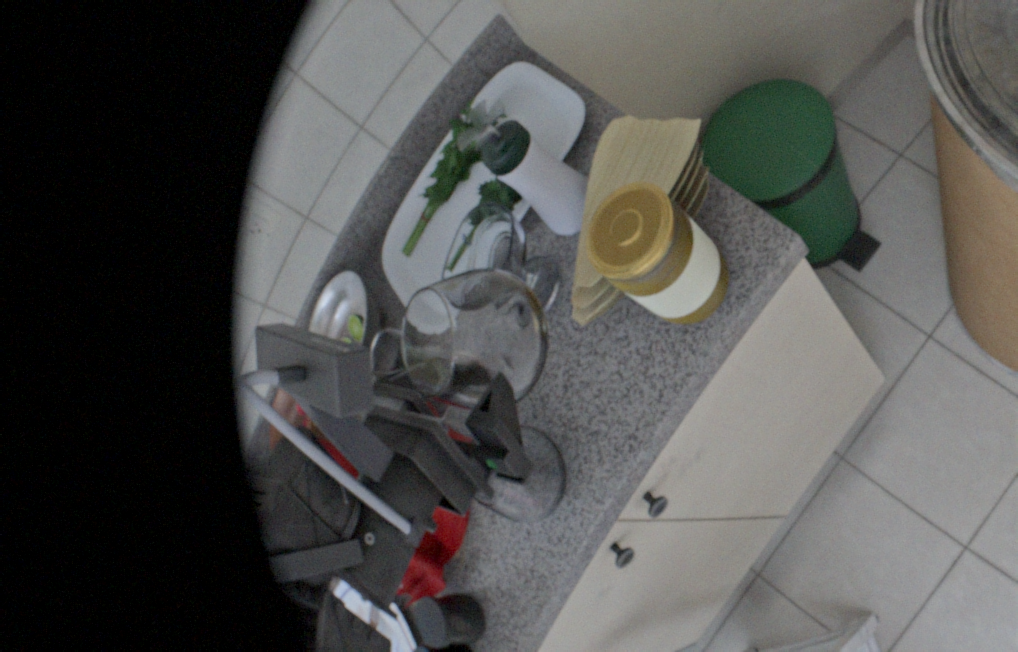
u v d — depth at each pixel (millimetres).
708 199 644
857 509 1439
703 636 1356
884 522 1431
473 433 306
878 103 1715
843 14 1459
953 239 1093
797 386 942
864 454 1472
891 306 1562
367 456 239
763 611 1375
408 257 637
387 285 632
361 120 537
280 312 514
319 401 185
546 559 545
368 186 597
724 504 940
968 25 704
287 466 182
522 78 695
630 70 990
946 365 1523
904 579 1396
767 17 1229
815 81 1549
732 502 968
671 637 1061
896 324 1551
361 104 525
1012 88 679
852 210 1517
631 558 657
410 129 617
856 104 1716
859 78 1711
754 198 1171
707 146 1194
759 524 1180
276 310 506
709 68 1178
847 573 1400
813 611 1376
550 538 551
